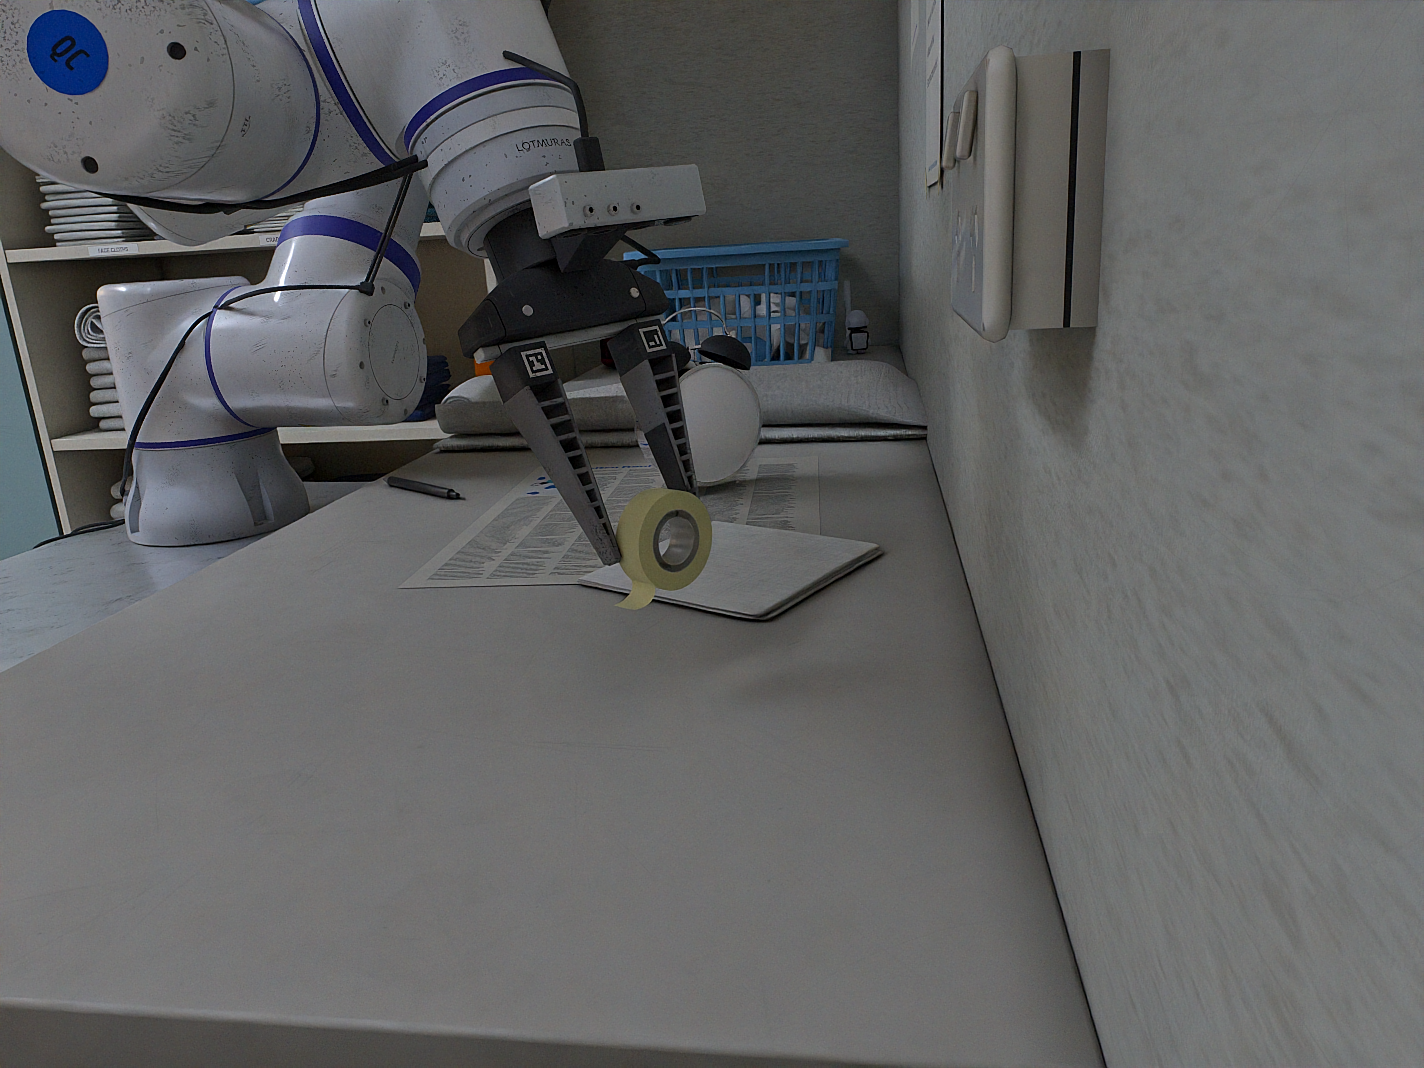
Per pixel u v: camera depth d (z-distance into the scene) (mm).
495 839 423
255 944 367
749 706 529
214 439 1133
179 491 1129
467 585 746
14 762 517
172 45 390
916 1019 314
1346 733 142
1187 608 213
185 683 602
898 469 1027
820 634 618
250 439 1162
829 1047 305
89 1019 342
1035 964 334
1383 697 132
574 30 2047
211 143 420
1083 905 324
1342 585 143
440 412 1261
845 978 333
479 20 526
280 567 821
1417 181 122
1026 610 435
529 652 618
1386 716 131
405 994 338
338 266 1089
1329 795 148
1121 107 262
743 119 2049
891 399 1289
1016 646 467
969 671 555
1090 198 283
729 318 1778
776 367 1453
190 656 644
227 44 414
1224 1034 194
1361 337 136
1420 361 122
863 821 420
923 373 1218
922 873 384
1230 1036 191
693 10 2005
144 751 520
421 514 963
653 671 580
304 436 1908
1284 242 161
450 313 2245
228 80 415
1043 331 382
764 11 1987
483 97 524
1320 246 148
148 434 1121
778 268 2121
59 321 2015
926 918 359
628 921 367
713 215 2110
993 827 411
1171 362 222
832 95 2012
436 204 554
